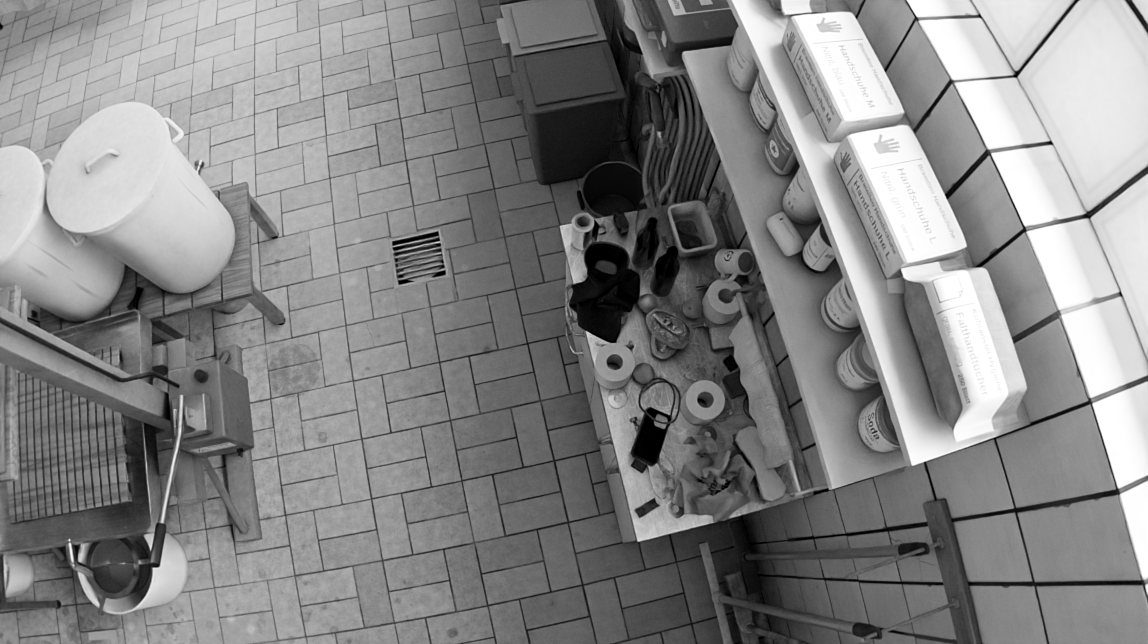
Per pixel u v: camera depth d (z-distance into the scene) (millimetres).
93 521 2100
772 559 2138
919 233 926
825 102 1014
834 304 1213
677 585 2629
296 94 3354
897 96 1081
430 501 2732
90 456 2158
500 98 3329
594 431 2822
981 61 939
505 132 3266
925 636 1317
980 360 823
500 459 2786
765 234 1335
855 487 1580
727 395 2001
